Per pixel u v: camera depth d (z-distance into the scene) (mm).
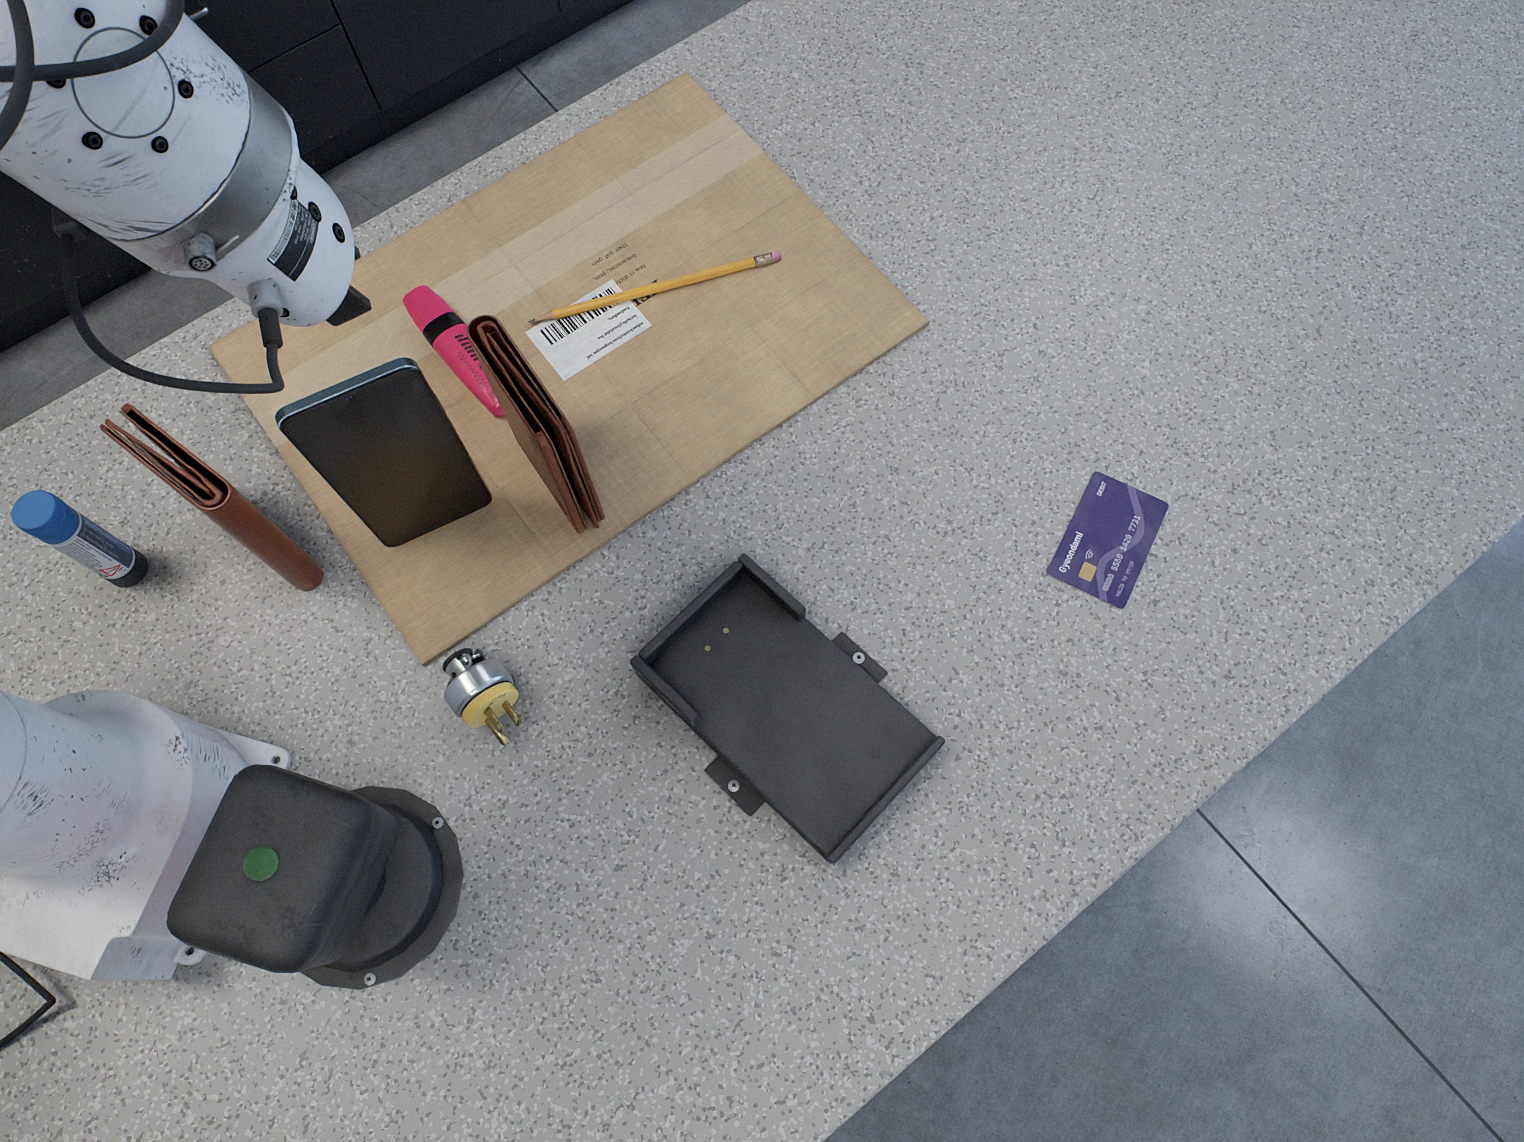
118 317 1877
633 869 608
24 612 667
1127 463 701
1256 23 842
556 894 603
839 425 712
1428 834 1541
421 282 751
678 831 615
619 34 2115
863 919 597
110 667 653
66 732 494
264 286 385
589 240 763
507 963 590
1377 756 1582
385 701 645
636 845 613
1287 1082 1423
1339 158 792
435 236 765
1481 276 753
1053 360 730
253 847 461
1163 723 637
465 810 620
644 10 2138
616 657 654
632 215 771
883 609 664
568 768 629
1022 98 815
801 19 846
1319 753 1584
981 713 640
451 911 598
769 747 619
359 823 476
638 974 587
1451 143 797
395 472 605
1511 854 1530
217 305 1885
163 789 550
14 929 526
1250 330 738
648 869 608
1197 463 700
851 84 821
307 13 1683
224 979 587
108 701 568
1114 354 731
